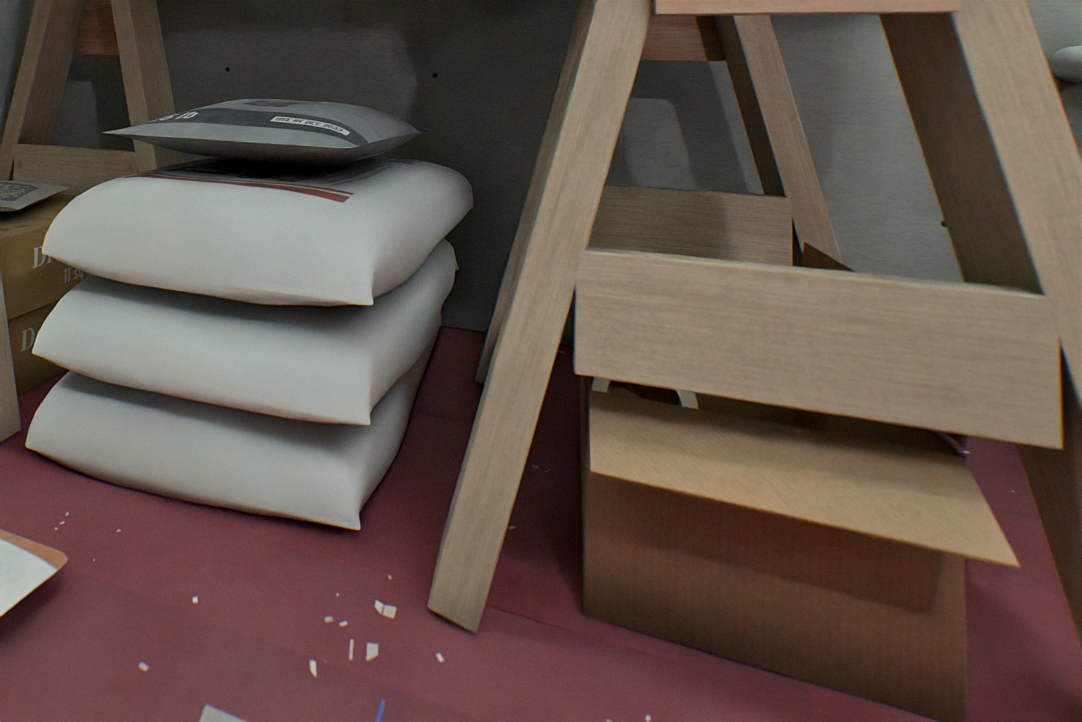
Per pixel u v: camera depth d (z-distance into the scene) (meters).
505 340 0.504
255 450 0.631
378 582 0.550
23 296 0.856
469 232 1.160
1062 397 0.411
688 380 0.463
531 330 0.498
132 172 1.138
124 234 0.666
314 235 0.604
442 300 0.871
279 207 0.635
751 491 0.441
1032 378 0.405
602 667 0.474
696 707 0.445
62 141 1.467
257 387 0.603
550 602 0.534
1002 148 0.415
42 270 0.888
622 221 0.877
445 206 0.828
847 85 0.987
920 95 0.483
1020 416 0.405
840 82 0.990
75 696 0.439
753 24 0.841
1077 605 0.447
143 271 0.652
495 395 0.504
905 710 0.446
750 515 0.485
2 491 0.657
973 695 0.461
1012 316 0.409
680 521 0.501
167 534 0.602
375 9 1.241
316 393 0.585
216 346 0.629
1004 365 0.409
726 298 0.459
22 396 0.859
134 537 0.596
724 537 0.490
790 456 0.458
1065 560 0.448
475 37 1.175
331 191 0.669
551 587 0.551
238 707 0.434
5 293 0.827
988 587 0.567
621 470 0.466
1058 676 0.479
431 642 0.491
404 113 1.211
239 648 0.481
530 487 0.692
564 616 0.520
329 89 1.263
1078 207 0.402
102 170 1.160
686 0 0.466
